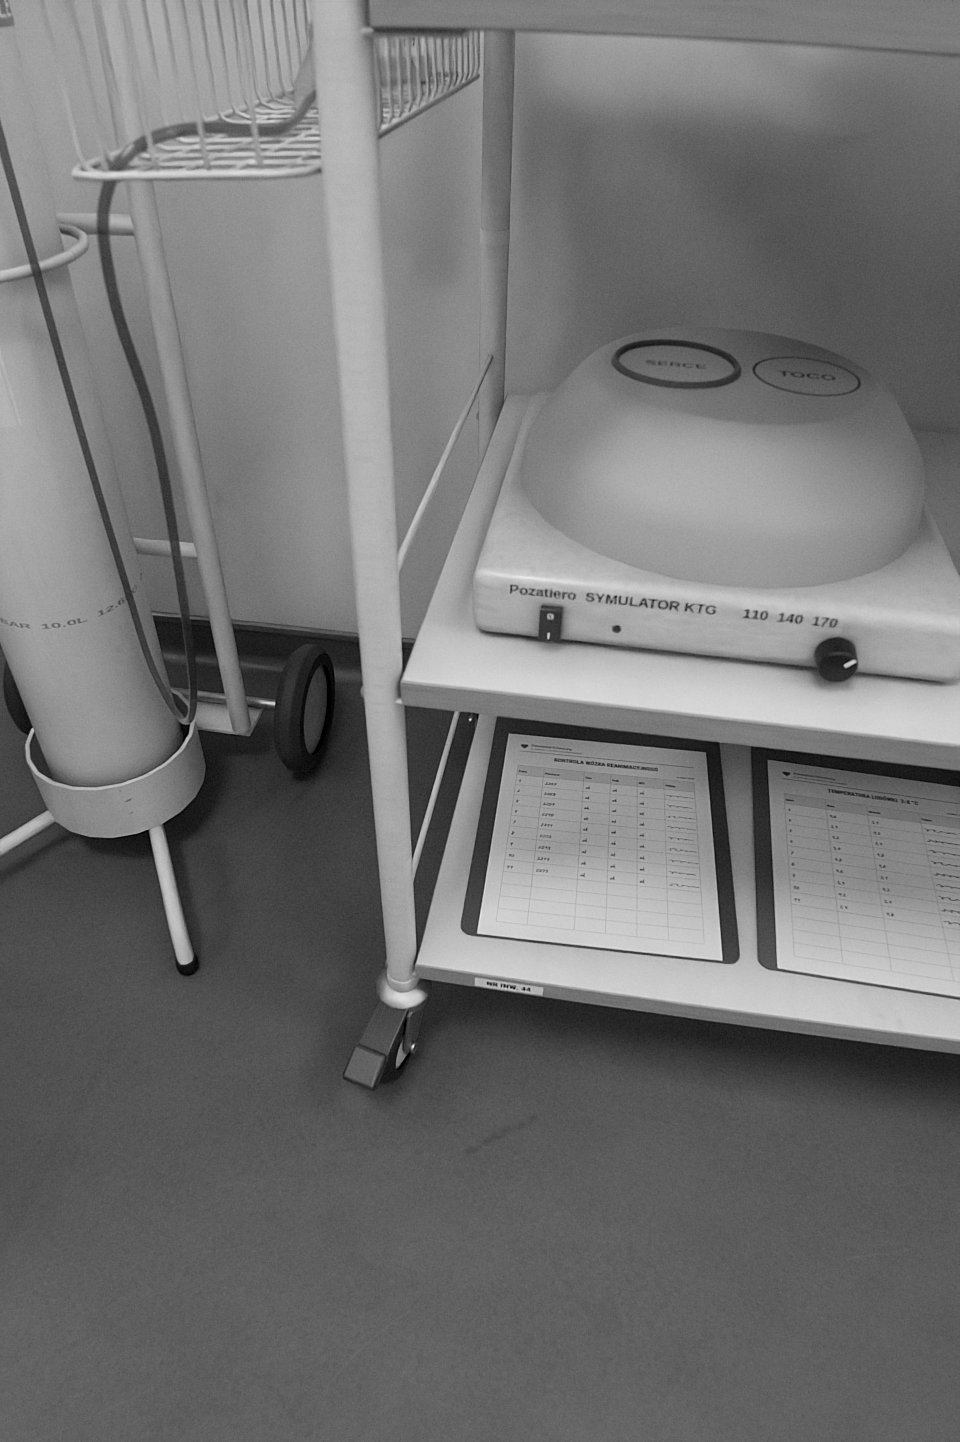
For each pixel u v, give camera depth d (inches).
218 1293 26.61
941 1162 29.78
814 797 34.81
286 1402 24.53
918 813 34.22
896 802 34.65
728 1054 32.81
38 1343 25.40
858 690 21.66
